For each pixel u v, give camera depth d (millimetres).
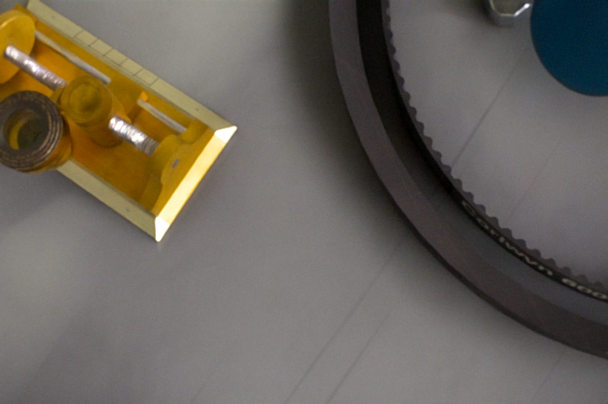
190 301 287
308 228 287
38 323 291
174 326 286
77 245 294
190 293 287
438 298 279
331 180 290
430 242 270
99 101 270
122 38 306
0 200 300
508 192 283
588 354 271
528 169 284
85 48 302
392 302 280
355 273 283
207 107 298
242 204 291
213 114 296
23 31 291
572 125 285
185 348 284
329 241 286
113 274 291
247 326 283
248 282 286
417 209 273
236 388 280
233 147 295
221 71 300
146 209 289
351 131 292
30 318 291
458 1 297
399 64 279
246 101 297
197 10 305
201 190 293
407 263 282
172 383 282
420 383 275
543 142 285
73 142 296
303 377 279
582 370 270
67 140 279
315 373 279
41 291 292
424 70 293
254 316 284
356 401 276
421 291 280
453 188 274
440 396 273
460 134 288
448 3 297
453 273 277
